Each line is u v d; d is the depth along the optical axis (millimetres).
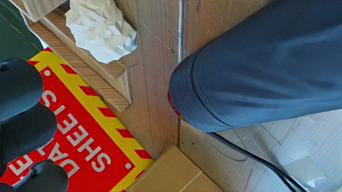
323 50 130
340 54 125
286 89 157
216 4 240
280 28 145
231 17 238
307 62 138
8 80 111
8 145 127
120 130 615
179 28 294
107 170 598
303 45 135
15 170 554
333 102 147
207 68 204
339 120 228
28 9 376
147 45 355
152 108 463
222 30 254
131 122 576
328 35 124
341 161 254
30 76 116
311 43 132
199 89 217
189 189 465
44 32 550
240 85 182
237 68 176
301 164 294
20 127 130
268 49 152
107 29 335
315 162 278
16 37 1350
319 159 271
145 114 499
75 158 584
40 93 120
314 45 132
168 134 484
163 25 308
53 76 593
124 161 609
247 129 320
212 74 199
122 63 425
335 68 130
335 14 119
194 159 474
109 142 606
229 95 194
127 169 608
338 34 121
